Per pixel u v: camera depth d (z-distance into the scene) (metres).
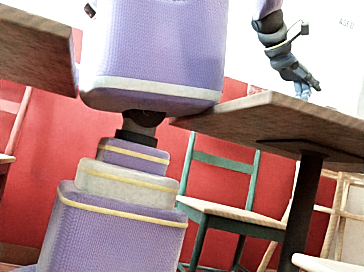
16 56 0.860
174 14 0.967
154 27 0.948
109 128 1.828
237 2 2.021
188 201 1.583
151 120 1.092
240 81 2.012
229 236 1.969
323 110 0.750
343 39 2.186
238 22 2.019
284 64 0.901
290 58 0.890
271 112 0.793
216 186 1.959
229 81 1.996
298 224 1.125
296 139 1.046
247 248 1.993
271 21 0.850
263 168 2.031
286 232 1.147
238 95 2.006
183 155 1.919
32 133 1.738
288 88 2.084
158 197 1.032
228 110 0.898
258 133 1.114
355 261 2.289
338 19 2.177
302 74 0.902
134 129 1.100
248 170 1.904
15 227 1.707
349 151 1.039
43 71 0.965
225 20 1.028
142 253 0.976
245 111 0.848
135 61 0.932
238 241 1.865
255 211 2.011
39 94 1.751
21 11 0.613
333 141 0.949
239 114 0.899
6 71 1.110
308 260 0.705
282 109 0.743
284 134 1.022
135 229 0.970
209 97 1.010
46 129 1.754
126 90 0.937
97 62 0.930
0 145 1.701
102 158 1.047
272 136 1.106
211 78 1.005
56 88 1.205
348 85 2.185
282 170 2.059
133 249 0.968
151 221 0.983
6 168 1.569
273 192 2.042
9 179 1.707
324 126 0.803
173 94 0.973
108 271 0.945
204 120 1.118
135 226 0.970
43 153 1.747
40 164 1.742
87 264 0.928
